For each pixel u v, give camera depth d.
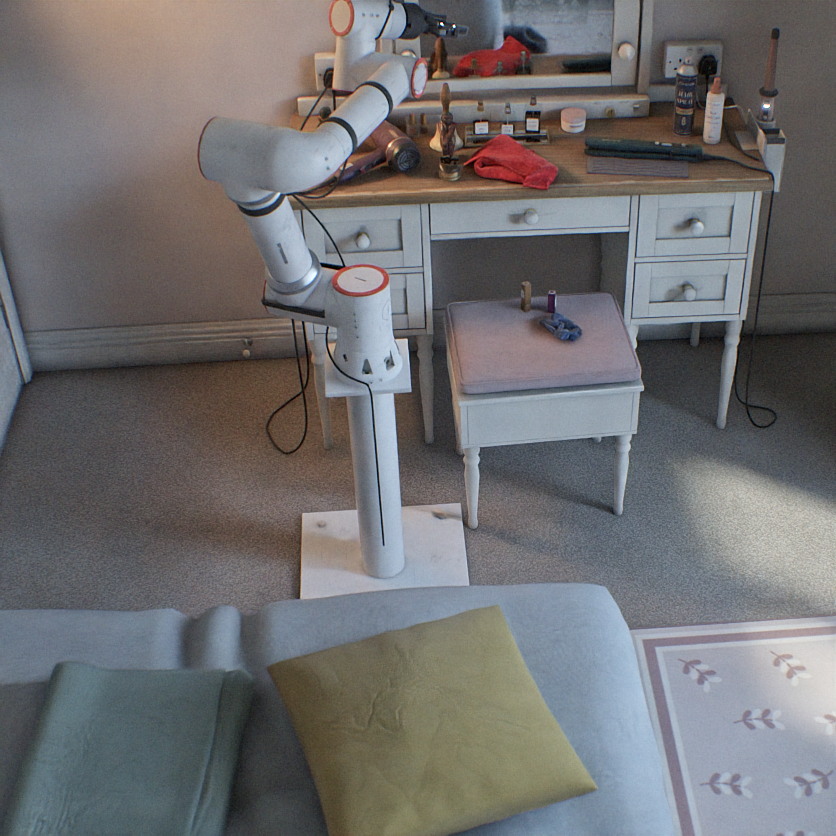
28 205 3.509
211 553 3.261
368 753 1.920
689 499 3.401
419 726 1.944
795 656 2.989
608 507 3.380
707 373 3.806
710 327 3.921
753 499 3.399
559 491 3.427
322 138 2.360
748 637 3.035
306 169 2.340
